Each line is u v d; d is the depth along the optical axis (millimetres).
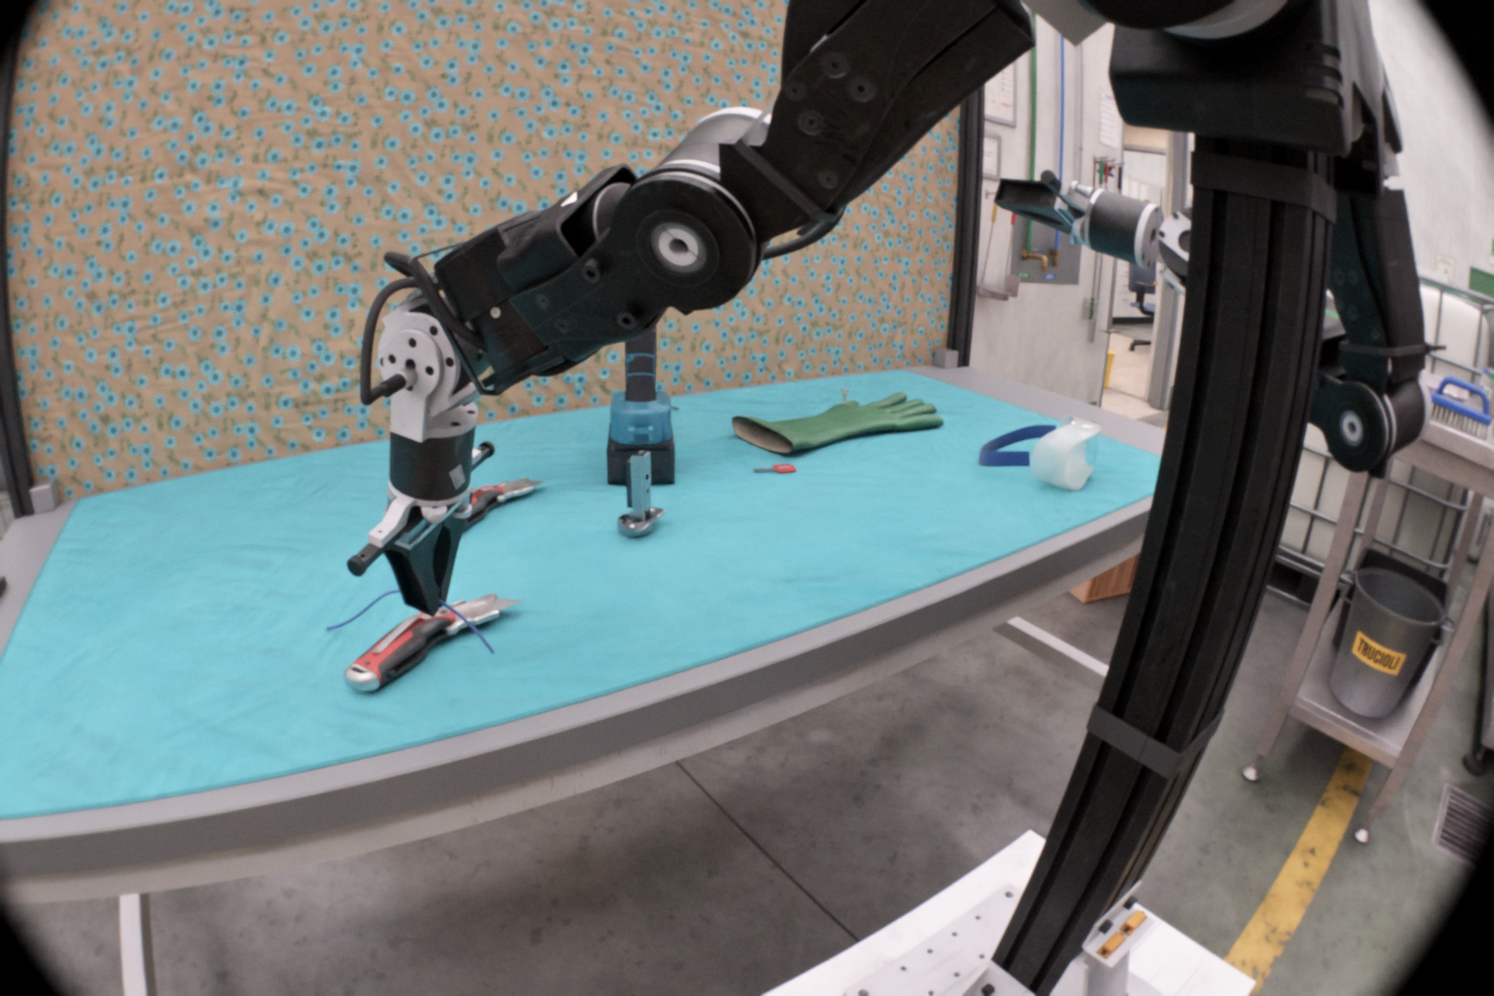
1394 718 1080
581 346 349
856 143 240
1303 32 179
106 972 693
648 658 563
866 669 649
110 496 786
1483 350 1319
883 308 1478
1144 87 246
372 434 1025
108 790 339
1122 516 844
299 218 869
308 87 808
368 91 858
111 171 681
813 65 224
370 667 492
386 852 1149
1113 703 362
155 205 740
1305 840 1080
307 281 904
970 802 1345
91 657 466
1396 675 1043
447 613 566
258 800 374
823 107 234
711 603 644
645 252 290
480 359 440
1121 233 541
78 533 675
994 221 2820
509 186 1021
